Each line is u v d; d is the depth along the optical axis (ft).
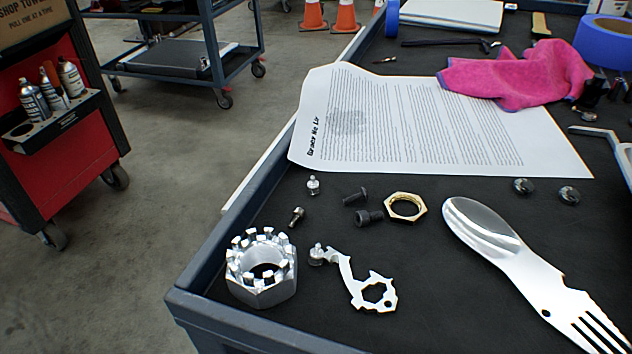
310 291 0.863
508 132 1.309
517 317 0.780
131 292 4.184
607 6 1.959
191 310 0.762
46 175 4.119
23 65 3.611
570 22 2.210
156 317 3.931
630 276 0.830
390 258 0.923
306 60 8.912
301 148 1.224
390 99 1.523
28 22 3.165
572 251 0.901
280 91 7.751
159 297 4.123
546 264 0.856
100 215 5.182
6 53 3.023
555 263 0.878
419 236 0.972
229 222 0.946
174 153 6.251
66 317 3.943
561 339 0.732
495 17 2.126
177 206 5.256
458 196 1.078
